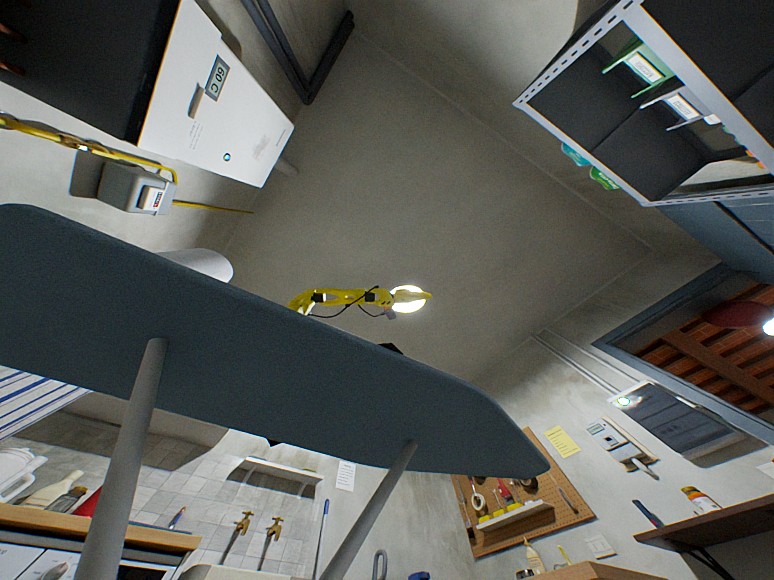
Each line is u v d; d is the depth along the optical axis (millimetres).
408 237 1942
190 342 355
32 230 275
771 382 3244
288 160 1677
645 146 993
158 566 740
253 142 949
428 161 1684
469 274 2101
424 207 1832
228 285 327
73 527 715
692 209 1172
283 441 476
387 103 1528
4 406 579
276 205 1819
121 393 407
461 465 522
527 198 1804
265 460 1517
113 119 554
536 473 540
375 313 2291
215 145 804
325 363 376
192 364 376
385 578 1247
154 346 329
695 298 1592
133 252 293
